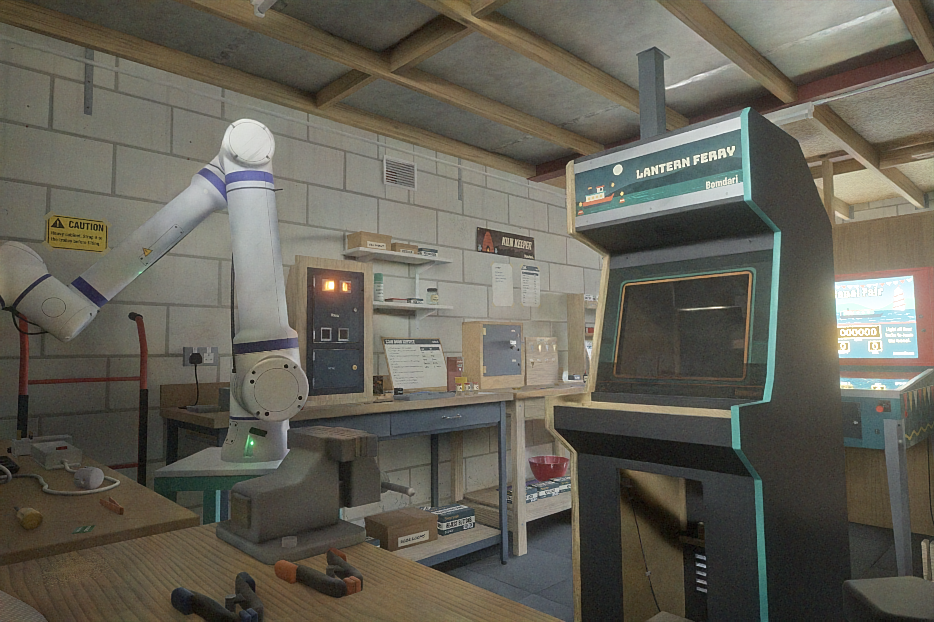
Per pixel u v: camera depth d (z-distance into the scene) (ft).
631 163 5.847
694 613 7.364
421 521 9.646
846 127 12.245
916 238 11.935
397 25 8.110
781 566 4.923
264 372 4.676
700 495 7.385
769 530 4.792
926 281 11.018
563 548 11.084
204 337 8.900
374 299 10.665
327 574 1.923
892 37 8.600
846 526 6.222
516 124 10.965
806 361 5.654
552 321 14.720
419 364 11.343
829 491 5.903
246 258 4.784
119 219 8.204
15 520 2.722
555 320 14.800
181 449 8.585
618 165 5.954
